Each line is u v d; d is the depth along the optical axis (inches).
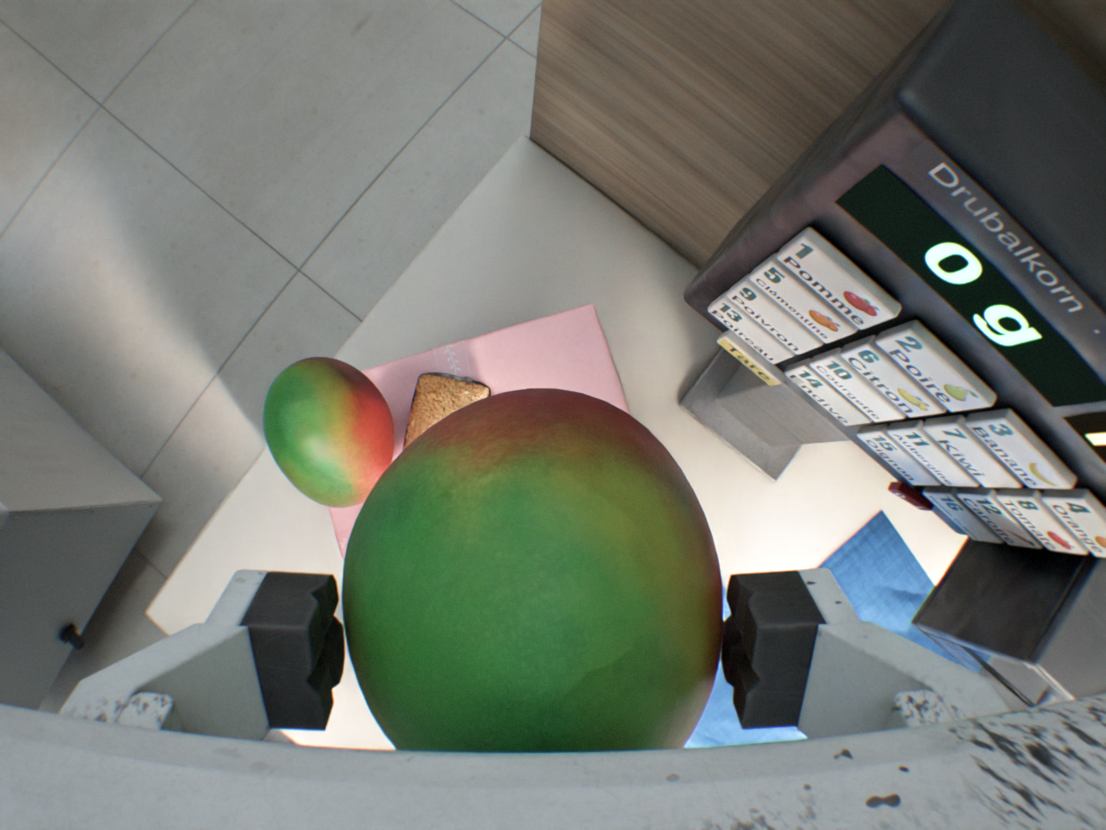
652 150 20.92
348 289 57.47
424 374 18.29
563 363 18.81
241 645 3.92
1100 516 10.75
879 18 11.08
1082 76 7.49
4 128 56.48
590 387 18.79
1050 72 7.45
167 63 57.75
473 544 3.83
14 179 56.28
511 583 3.68
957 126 7.30
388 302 25.29
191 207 57.12
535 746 3.59
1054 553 14.19
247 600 4.18
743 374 24.09
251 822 2.29
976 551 17.03
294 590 4.31
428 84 58.90
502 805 2.45
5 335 55.44
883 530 25.76
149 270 56.60
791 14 12.48
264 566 24.48
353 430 15.73
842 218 10.10
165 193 57.06
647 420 25.55
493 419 4.47
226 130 57.69
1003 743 2.58
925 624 16.95
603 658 3.60
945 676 3.47
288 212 57.57
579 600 3.64
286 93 58.18
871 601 25.57
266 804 2.38
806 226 10.98
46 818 2.15
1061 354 8.74
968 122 7.31
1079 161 7.39
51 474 39.14
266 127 57.90
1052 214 7.31
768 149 16.95
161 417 55.95
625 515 3.97
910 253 9.56
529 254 25.68
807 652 4.10
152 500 48.76
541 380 18.76
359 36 58.85
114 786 2.34
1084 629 12.73
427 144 58.56
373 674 4.22
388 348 25.20
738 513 25.53
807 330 13.54
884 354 12.13
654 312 25.80
